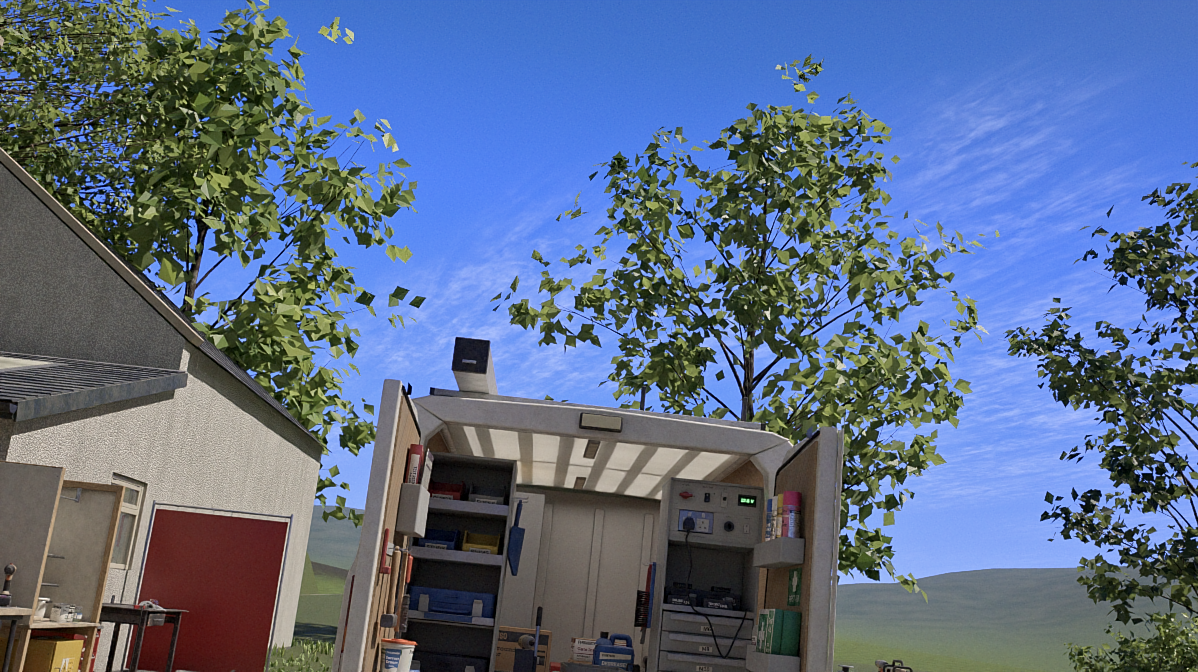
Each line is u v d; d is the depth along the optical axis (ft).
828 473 12.707
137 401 33.008
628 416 15.471
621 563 24.318
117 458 31.963
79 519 27.015
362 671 12.042
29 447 26.514
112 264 36.967
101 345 36.388
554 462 20.511
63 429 28.233
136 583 34.581
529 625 20.603
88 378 31.057
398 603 13.417
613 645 18.106
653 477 21.034
